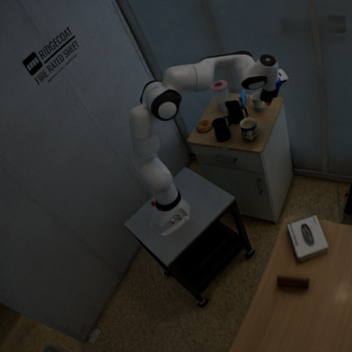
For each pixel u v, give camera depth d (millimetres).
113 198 2103
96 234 2013
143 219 1701
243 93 1838
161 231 1596
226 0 1510
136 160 1394
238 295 1905
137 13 1841
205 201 1636
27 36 1380
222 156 1802
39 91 1513
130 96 2089
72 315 1901
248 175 1822
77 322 1944
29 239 1586
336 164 2050
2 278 1451
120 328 2012
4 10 1242
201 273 1830
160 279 2177
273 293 1039
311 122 1891
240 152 1696
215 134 1718
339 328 862
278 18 1453
